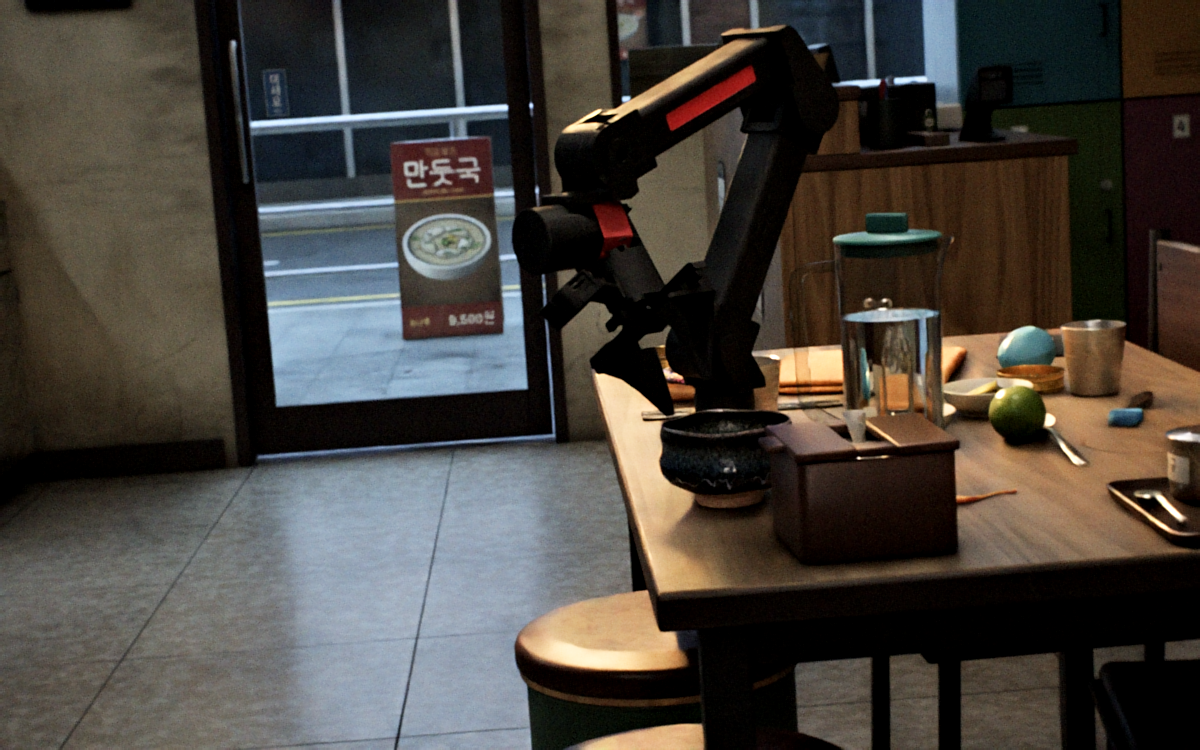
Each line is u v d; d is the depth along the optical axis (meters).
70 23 5.696
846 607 1.502
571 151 1.829
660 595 1.497
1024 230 3.775
